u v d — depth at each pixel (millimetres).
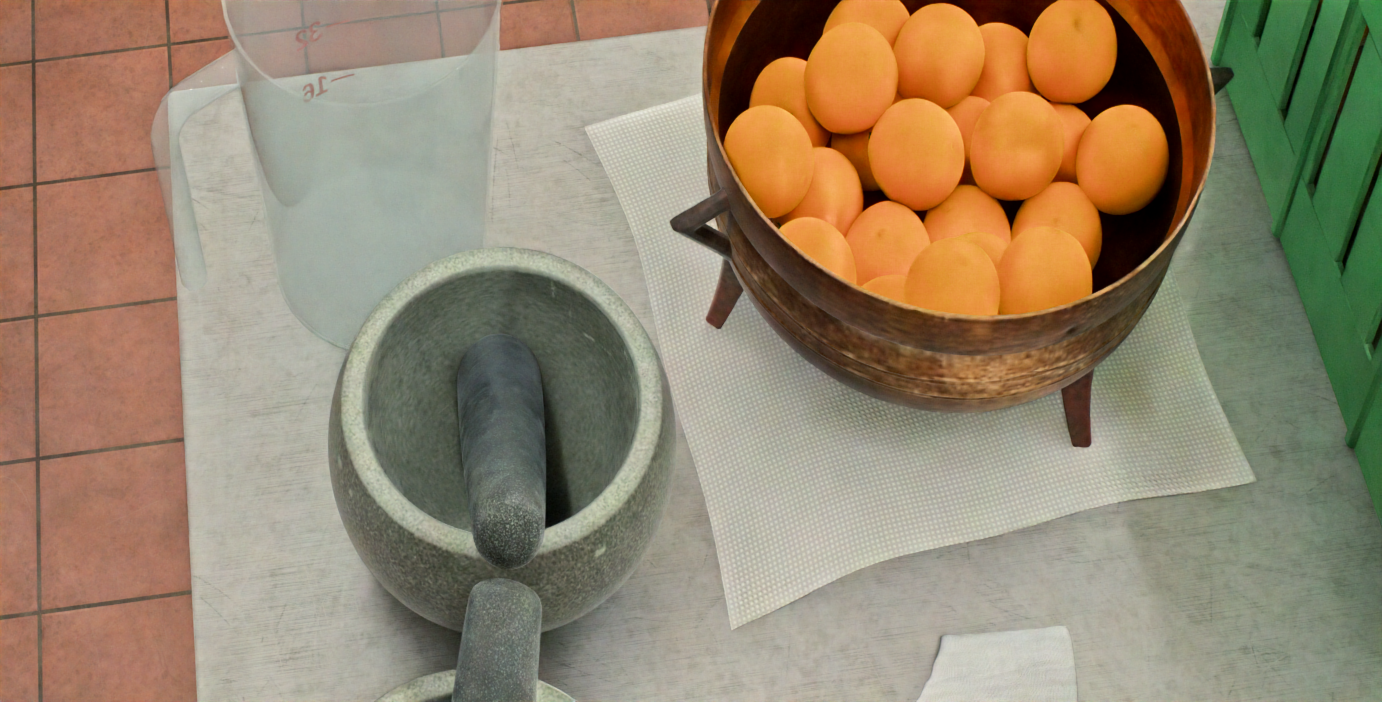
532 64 1452
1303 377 1322
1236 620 1243
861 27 1281
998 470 1292
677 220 1232
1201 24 1459
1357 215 1272
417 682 1104
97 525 2313
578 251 1377
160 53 2629
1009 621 1246
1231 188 1392
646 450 1169
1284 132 1350
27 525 2315
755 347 1338
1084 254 1201
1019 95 1270
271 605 1259
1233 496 1283
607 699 1227
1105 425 1306
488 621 1067
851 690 1227
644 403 1183
